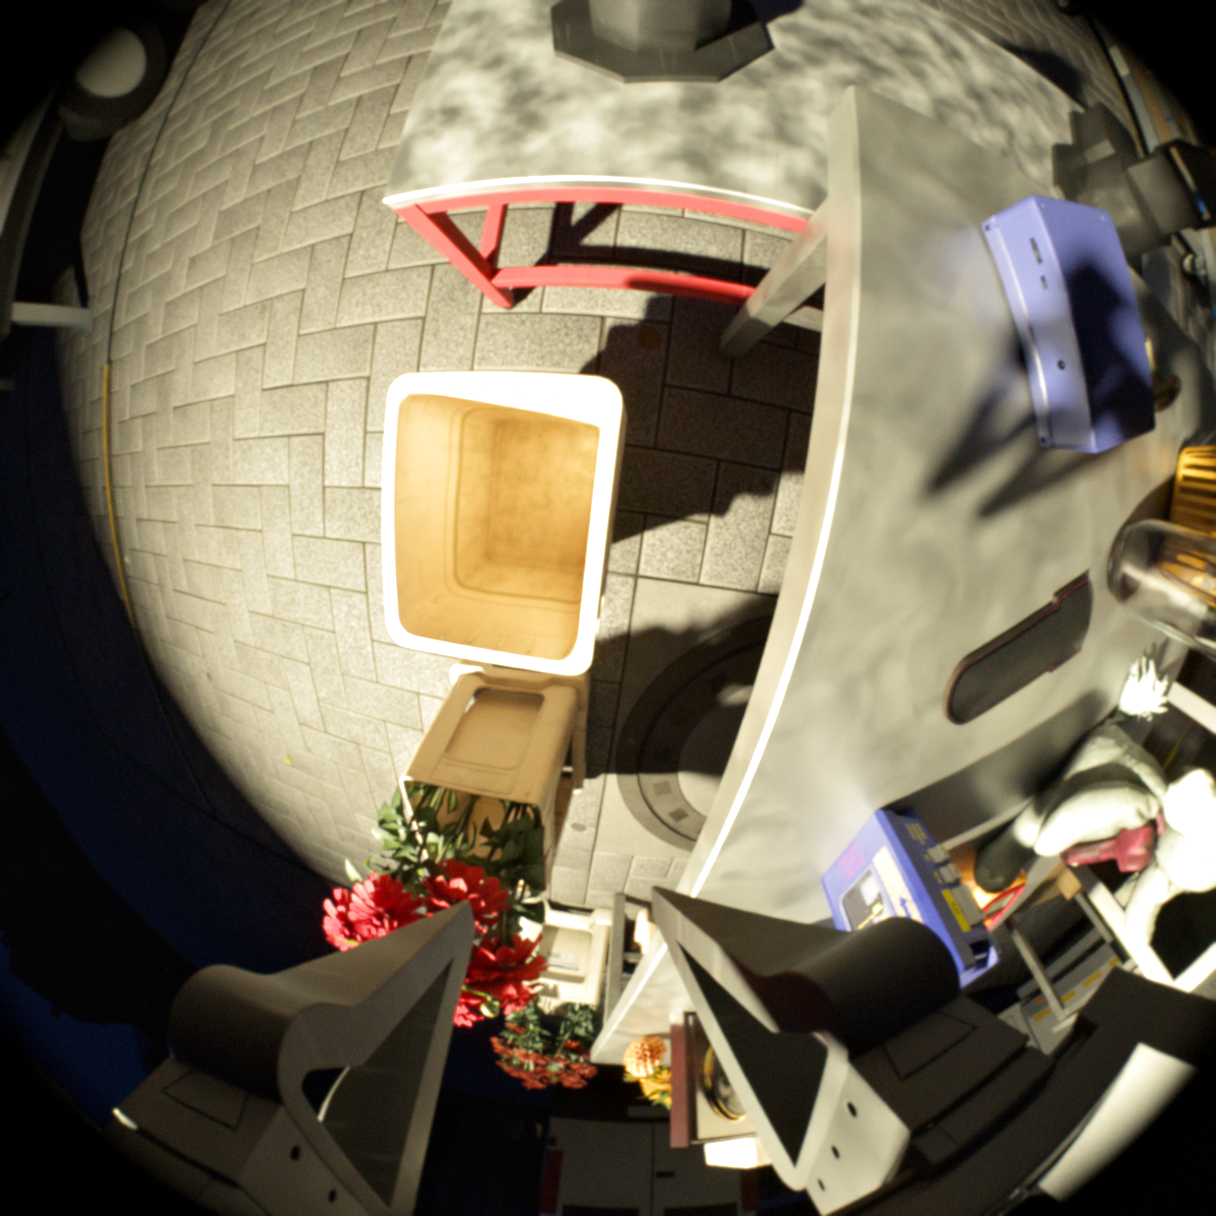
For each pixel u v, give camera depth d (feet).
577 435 1.704
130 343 1.853
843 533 0.569
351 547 2.436
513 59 0.558
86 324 1.646
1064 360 0.338
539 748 1.926
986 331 0.426
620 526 2.301
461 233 1.121
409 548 1.230
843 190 0.414
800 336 1.878
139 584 2.739
